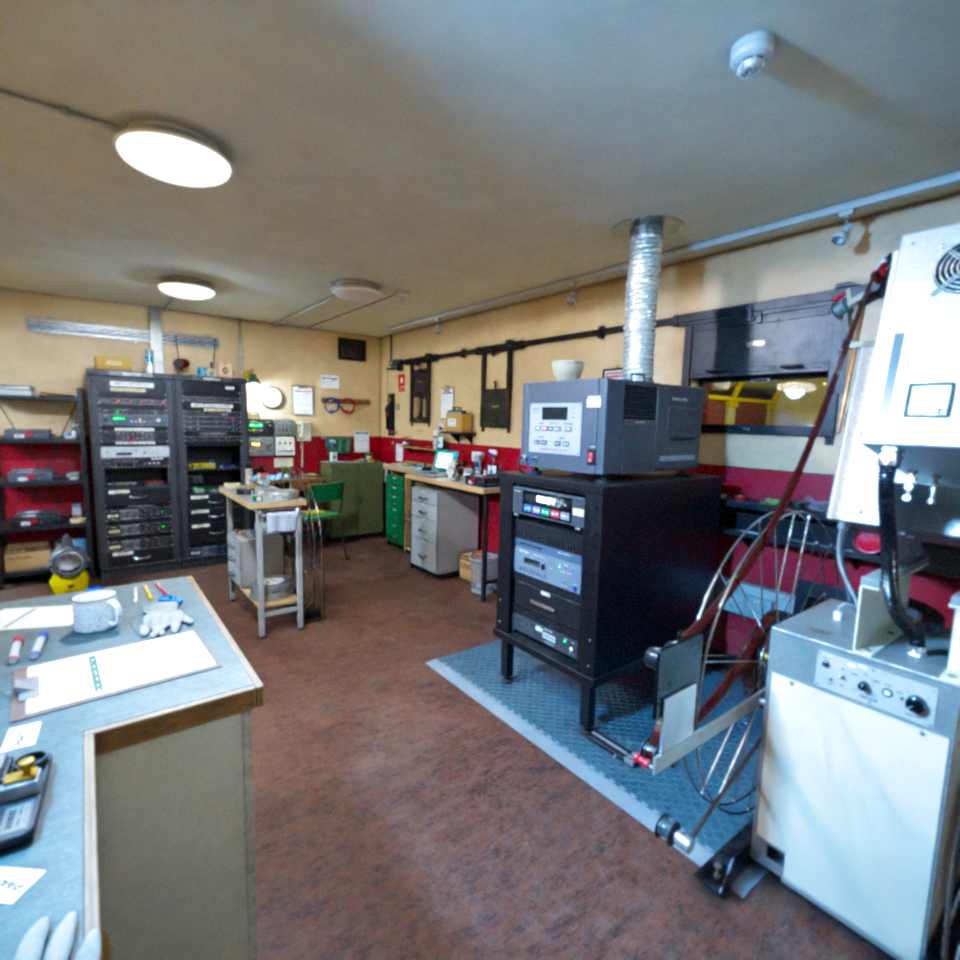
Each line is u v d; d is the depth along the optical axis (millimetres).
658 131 1740
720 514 3004
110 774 856
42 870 579
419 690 2710
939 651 1410
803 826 1513
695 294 3057
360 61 1435
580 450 2345
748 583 2889
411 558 4898
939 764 1260
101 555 4327
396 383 6014
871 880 1386
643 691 2744
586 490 2221
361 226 2665
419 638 3352
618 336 3508
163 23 1316
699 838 1778
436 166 2015
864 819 1391
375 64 1446
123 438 4360
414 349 5650
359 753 2190
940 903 1354
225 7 1259
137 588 1513
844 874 1436
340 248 3020
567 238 2765
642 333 2593
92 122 1741
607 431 2244
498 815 1865
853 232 2427
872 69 1422
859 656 1382
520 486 2622
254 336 5403
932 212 2203
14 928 516
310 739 2278
